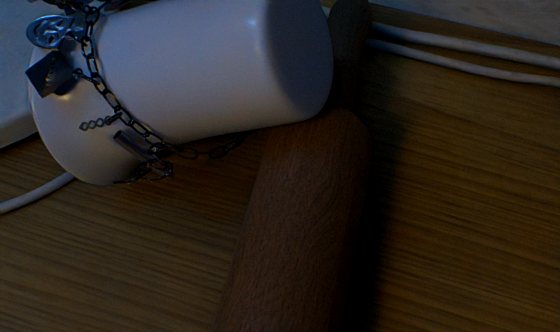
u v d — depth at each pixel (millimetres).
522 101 319
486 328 253
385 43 339
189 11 245
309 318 219
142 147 260
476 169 296
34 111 260
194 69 241
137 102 255
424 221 282
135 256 277
